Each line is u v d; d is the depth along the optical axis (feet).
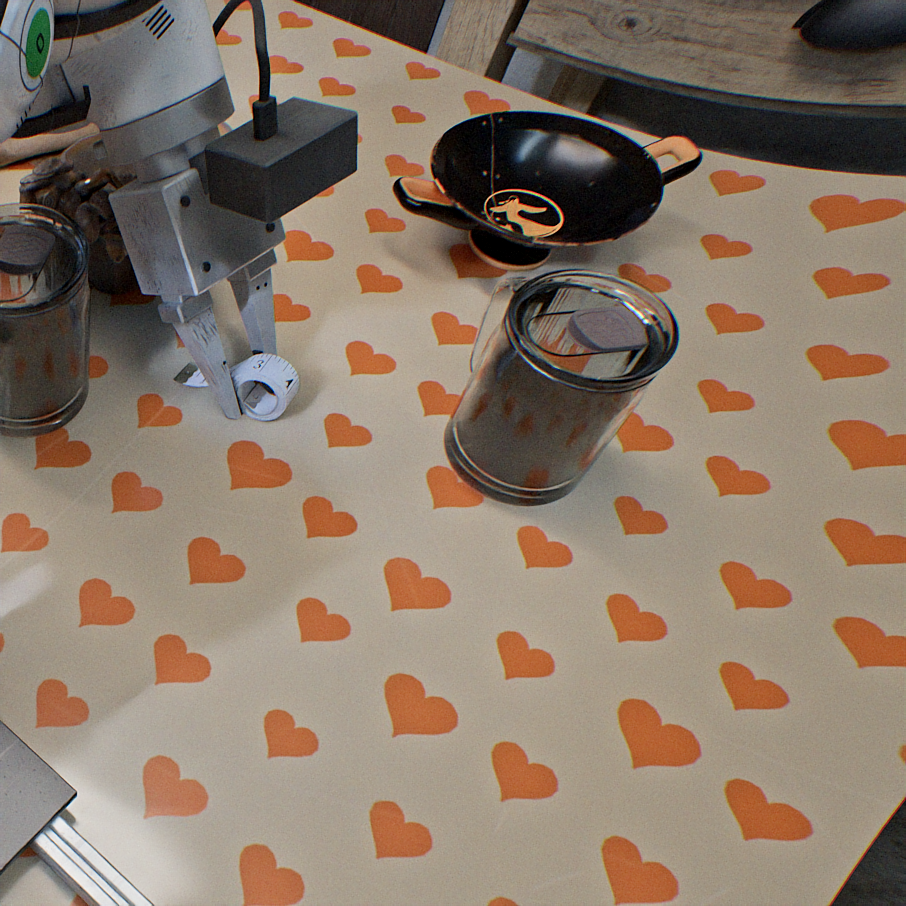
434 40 5.381
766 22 2.961
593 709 1.617
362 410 1.997
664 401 1.984
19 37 0.900
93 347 2.127
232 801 1.556
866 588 1.724
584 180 2.173
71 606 1.767
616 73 3.250
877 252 2.172
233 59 2.750
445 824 1.522
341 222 2.328
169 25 1.476
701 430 1.938
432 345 2.092
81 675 1.689
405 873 1.483
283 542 1.826
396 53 2.742
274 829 1.528
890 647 1.660
